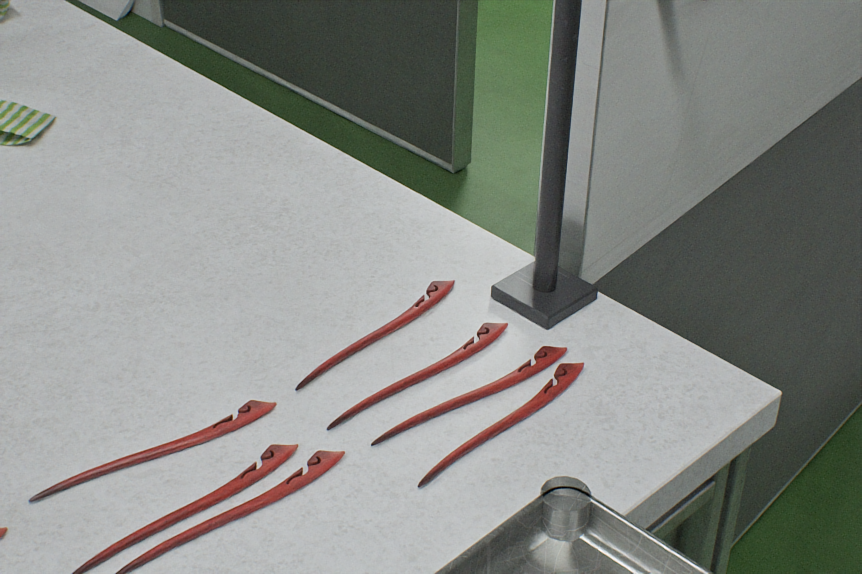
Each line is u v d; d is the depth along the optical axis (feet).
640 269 4.219
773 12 4.275
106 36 4.843
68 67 4.647
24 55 4.710
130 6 10.406
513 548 2.213
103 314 3.547
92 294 3.616
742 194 4.631
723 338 5.015
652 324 3.572
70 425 3.202
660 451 3.181
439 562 2.887
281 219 3.927
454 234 3.887
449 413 3.270
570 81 3.271
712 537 3.534
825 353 6.091
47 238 3.820
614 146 3.788
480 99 9.513
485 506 3.023
